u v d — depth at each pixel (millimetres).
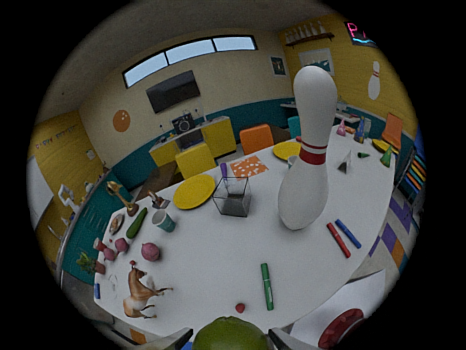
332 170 386
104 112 1207
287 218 215
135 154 2031
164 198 568
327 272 142
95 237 752
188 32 850
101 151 1601
